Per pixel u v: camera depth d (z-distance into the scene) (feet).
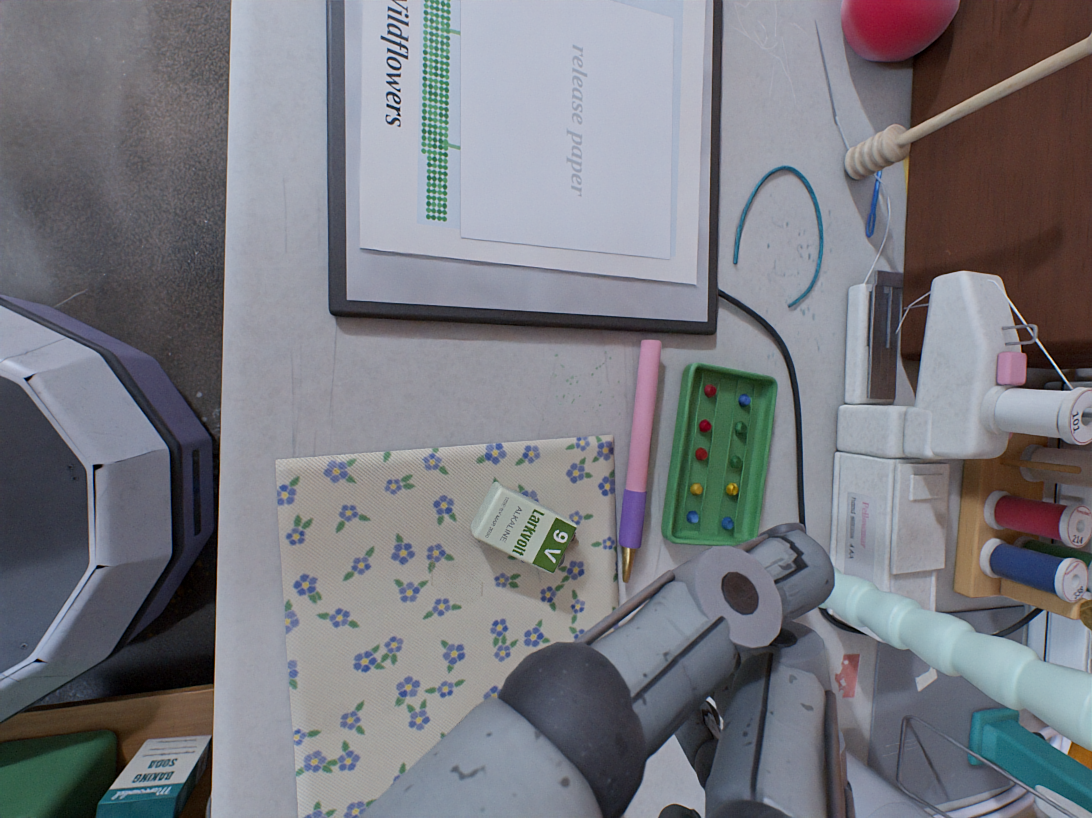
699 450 0.802
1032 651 0.512
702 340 0.818
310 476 0.634
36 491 1.801
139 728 2.293
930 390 0.761
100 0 2.462
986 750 1.033
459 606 0.703
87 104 2.461
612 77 0.722
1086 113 0.693
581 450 0.751
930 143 0.904
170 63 2.562
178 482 2.149
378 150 0.626
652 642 0.225
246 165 0.605
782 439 0.878
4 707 1.904
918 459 0.820
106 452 1.895
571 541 0.753
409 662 0.681
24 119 2.387
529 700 0.192
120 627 2.049
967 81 0.844
